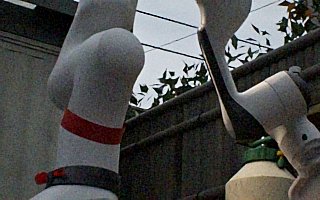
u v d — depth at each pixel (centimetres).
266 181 185.1
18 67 311.0
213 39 161.6
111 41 136.0
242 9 161.6
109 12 147.3
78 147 136.1
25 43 315.1
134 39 138.5
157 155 330.2
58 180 133.7
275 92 160.1
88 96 137.4
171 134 323.0
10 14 313.8
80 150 135.8
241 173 190.0
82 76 138.0
